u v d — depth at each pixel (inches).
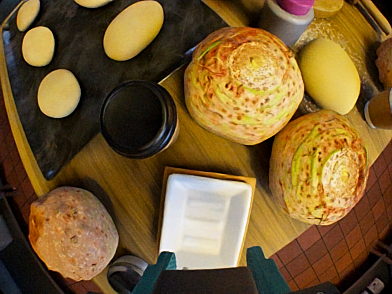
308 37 9.90
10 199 50.80
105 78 10.66
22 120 10.45
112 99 6.38
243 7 10.26
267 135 7.18
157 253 8.97
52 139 10.91
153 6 8.93
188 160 10.35
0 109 52.05
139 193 10.53
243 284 2.04
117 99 6.36
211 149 10.27
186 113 10.40
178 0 10.31
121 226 10.59
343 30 9.65
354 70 7.89
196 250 9.33
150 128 6.32
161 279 2.31
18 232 41.75
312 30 9.87
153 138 6.23
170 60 10.37
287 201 7.04
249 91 6.26
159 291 2.02
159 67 10.41
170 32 10.41
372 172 41.62
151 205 10.46
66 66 10.95
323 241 42.61
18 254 41.90
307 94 9.24
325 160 6.02
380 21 8.04
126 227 10.56
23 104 10.92
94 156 10.78
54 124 10.91
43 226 6.77
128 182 10.59
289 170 6.85
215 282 2.17
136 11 8.76
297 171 6.57
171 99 6.65
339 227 42.28
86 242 7.12
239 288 1.97
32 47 9.59
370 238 40.88
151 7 8.89
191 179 8.40
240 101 6.46
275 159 7.65
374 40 9.37
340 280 41.36
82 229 7.16
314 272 42.47
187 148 10.37
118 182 10.63
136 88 6.30
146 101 6.30
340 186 5.88
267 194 9.99
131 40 9.08
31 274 41.42
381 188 41.08
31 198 49.71
